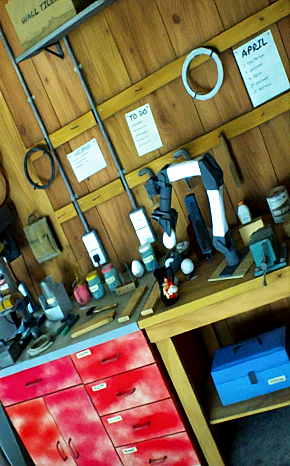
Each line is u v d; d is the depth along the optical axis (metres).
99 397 2.817
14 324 3.583
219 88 2.685
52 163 3.044
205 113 2.753
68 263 3.356
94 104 2.931
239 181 2.769
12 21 2.636
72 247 3.305
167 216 2.593
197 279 2.581
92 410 2.867
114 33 2.756
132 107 2.867
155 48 2.716
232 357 2.744
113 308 2.841
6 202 3.346
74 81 2.920
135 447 2.863
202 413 2.691
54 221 3.280
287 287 2.262
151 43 2.714
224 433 3.104
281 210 2.592
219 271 2.498
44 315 3.277
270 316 3.038
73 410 2.912
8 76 3.036
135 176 2.979
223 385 2.740
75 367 2.804
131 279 2.924
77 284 3.119
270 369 2.629
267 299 2.312
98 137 2.992
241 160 2.778
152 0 2.637
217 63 2.568
